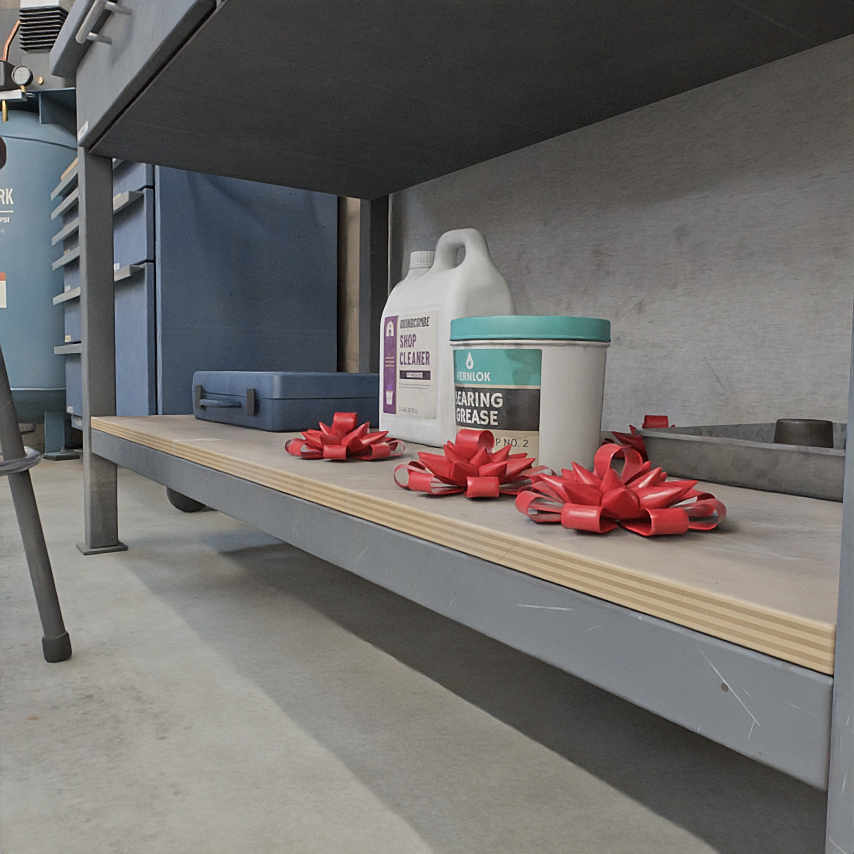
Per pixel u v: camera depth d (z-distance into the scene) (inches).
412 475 21.14
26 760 25.19
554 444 25.49
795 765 11.22
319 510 23.89
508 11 30.21
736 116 39.79
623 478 18.39
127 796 23.16
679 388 43.19
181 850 20.61
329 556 23.41
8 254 100.62
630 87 38.10
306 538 24.72
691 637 12.65
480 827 21.82
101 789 23.52
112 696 30.15
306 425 42.34
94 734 27.03
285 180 57.87
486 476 21.32
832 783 10.60
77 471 94.09
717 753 26.24
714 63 35.02
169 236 63.49
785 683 11.31
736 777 24.70
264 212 68.28
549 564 15.40
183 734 27.11
